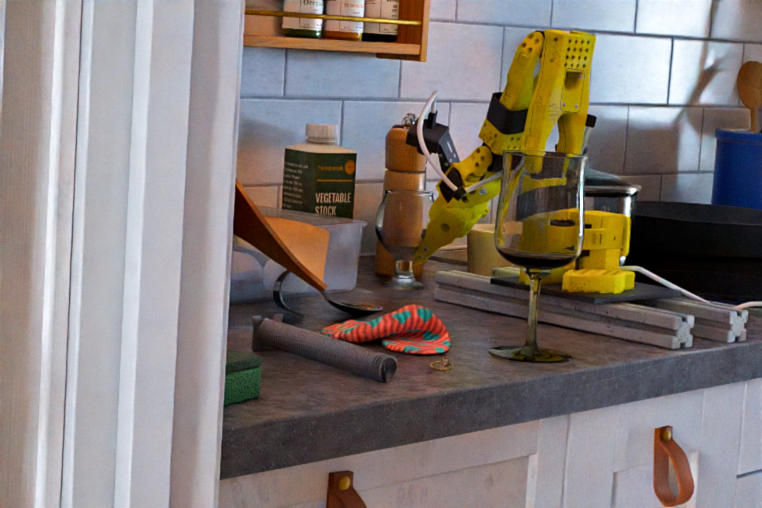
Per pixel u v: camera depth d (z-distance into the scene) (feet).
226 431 4.214
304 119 7.163
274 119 7.042
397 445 4.673
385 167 6.881
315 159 6.733
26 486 3.048
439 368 5.107
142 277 3.082
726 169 8.944
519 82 6.040
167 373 3.151
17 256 2.975
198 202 3.208
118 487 3.139
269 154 7.046
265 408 4.435
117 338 3.110
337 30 7.045
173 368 3.160
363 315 5.958
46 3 2.954
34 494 3.063
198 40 3.160
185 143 3.115
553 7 8.247
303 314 5.833
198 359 3.255
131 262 3.088
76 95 3.007
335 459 4.698
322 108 7.230
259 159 7.010
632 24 8.717
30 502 3.059
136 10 3.051
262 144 7.012
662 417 5.820
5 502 3.020
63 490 3.090
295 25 6.874
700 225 7.913
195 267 3.222
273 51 6.992
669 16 8.938
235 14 3.216
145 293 3.091
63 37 2.972
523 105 6.105
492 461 5.190
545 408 5.125
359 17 6.991
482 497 5.225
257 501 4.506
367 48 7.037
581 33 6.000
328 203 6.787
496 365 5.209
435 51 7.688
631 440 5.705
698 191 9.331
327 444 4.475
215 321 3.274
